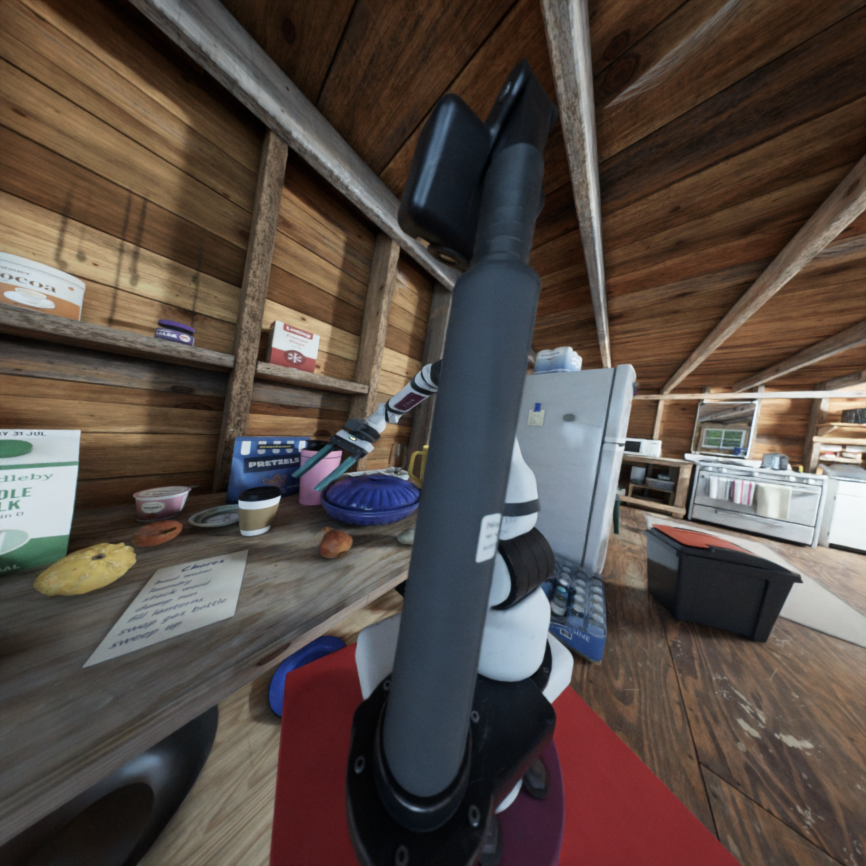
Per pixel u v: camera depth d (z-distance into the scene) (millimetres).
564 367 1380
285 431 796
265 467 540
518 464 211
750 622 952
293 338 690
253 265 567
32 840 327
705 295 1181
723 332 1325
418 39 472
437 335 1205
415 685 110
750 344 1669
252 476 519
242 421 590
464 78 520
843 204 626
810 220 747
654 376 2656
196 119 558
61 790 150
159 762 406
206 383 630
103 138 469
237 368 569
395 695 119
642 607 1070
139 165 505
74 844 332
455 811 109
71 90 438
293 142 579
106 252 488
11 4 390
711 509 2295
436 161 128
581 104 471
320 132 604
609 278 1119
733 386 2663
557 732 244
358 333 959
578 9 384
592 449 1185
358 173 694
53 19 417
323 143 613
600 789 207
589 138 546
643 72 489
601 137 600
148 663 187
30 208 423
